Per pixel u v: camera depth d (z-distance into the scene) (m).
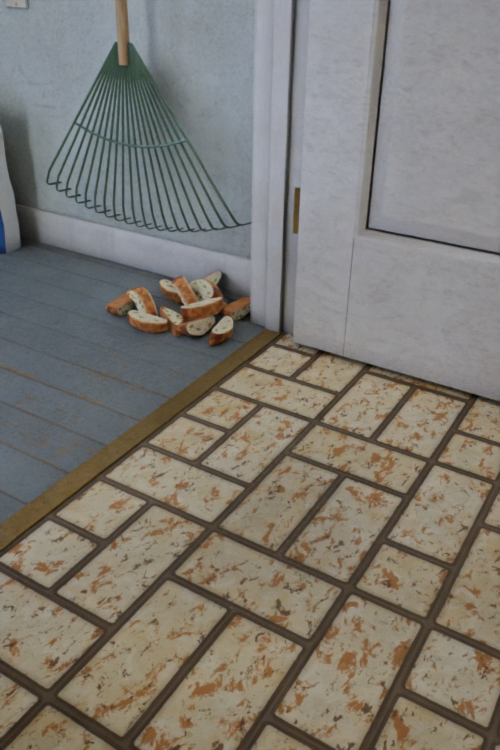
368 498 1.028
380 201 1.202
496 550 0.941
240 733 0.713
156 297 1.626
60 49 1.626
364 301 1.292
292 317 1.455
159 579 0.888
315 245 1.296
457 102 1.067
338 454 1.119
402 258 1.218
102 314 1.544
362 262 1.261
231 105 1.457
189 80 1.484
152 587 0.877
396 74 1.098
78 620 0.831
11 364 1.349
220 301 1.485
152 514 0.992
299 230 1.300
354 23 1.094
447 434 1.170
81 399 1.247
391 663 0.787
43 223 1.884
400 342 1.289
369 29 1.086
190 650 0.798
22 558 0.916
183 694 0.750
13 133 1.819
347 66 1.128
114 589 0.873
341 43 1.117
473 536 0.963
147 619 0.834
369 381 1.314
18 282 1.688
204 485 1.048
